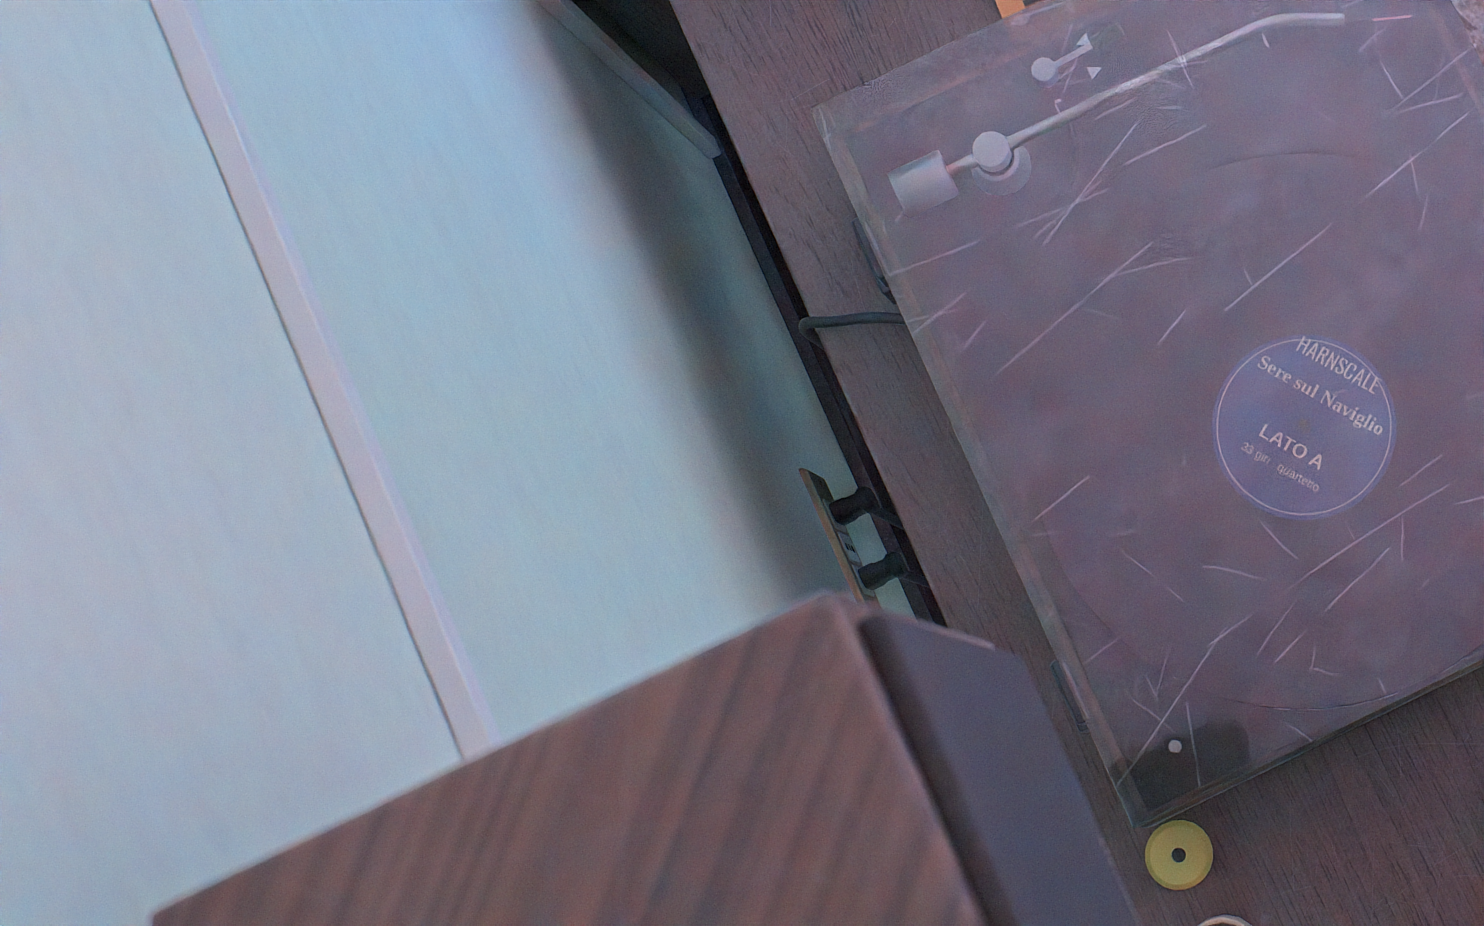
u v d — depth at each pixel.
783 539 1.804
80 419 0.774
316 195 1.106
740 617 1.551
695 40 1.721
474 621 1.052
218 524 0.840
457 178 1.361
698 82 2.213
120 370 0.819
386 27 1.360
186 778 0.734
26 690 0.668
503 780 0.626
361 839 0.624
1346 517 1.581
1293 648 1.570
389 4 1.389
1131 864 1.641
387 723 0.906
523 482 1.218
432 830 0.624
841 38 1.721
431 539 1.046
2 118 0.818
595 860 0.623
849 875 0.622
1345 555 1.578
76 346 0.795
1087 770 1.649
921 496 1.676
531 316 1.382
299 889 0.622
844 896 0.622
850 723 0.628
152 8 1.008
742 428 1.844
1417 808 1.645
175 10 1.005
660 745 0.627
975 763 0.674
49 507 0.727
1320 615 1.573
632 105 2.015
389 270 1.161
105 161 0.887
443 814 0.625
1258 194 1.611
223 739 0.770
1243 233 1.607
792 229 1.702
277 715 0.816
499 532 1.143
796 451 2.029
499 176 1.459
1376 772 1.648
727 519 1.646
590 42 1.923
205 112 0.999
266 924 0.621
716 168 2.304
